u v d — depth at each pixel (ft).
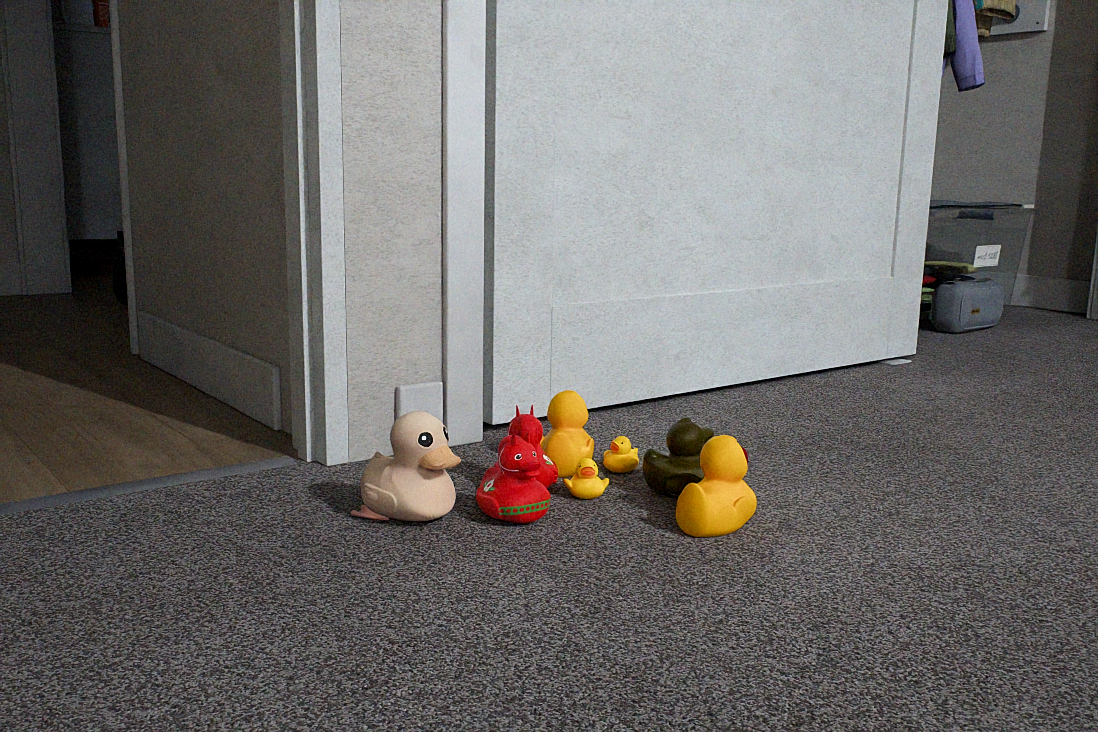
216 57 4.702
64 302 8.419
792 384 5.735
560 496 3.694
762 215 5.457
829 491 3.815
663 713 2.231
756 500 3.430
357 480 3.833
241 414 4.801
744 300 5.443
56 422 4.587
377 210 3.951
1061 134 9.002
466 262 4.200
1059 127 9.010
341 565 3.018
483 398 4.570
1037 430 4.802
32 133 8.636
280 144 4.230
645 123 4.829
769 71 5.301
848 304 6.025
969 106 9.655
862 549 3.232
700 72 4.996
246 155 4.537
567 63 4.486
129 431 4.460
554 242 4.609
